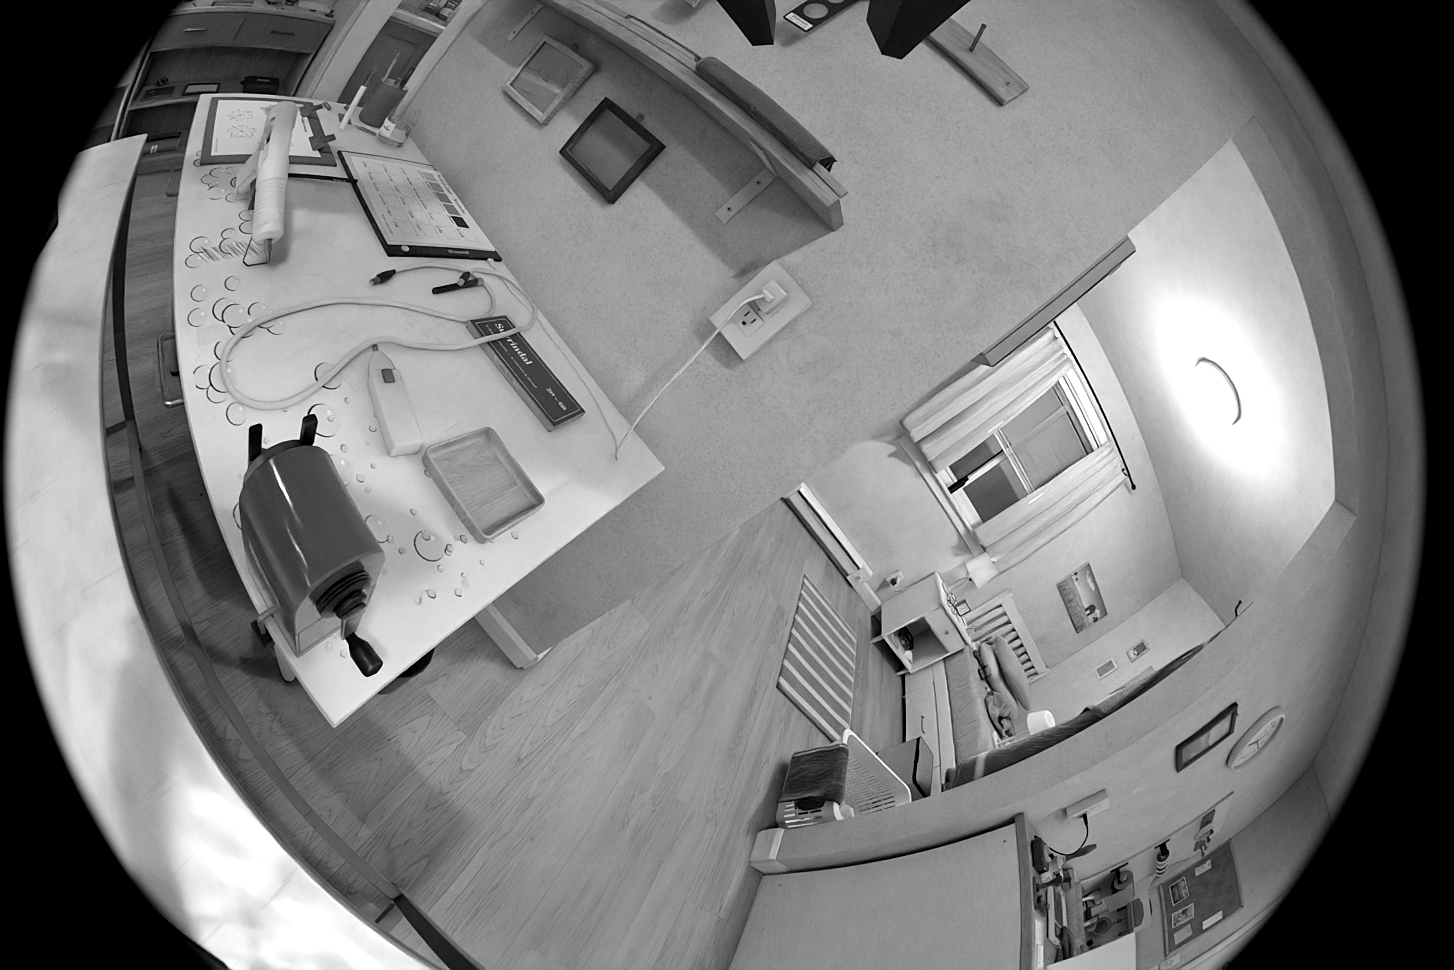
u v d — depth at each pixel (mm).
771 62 441
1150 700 592
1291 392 509
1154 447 1924
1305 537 543
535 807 783
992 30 314
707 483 677
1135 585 2307
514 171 608
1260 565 948
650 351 639
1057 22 258
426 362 414
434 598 294
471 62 550
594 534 780
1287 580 365
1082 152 345
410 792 600
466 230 598
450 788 673
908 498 2755
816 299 544
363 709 636
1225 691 429
